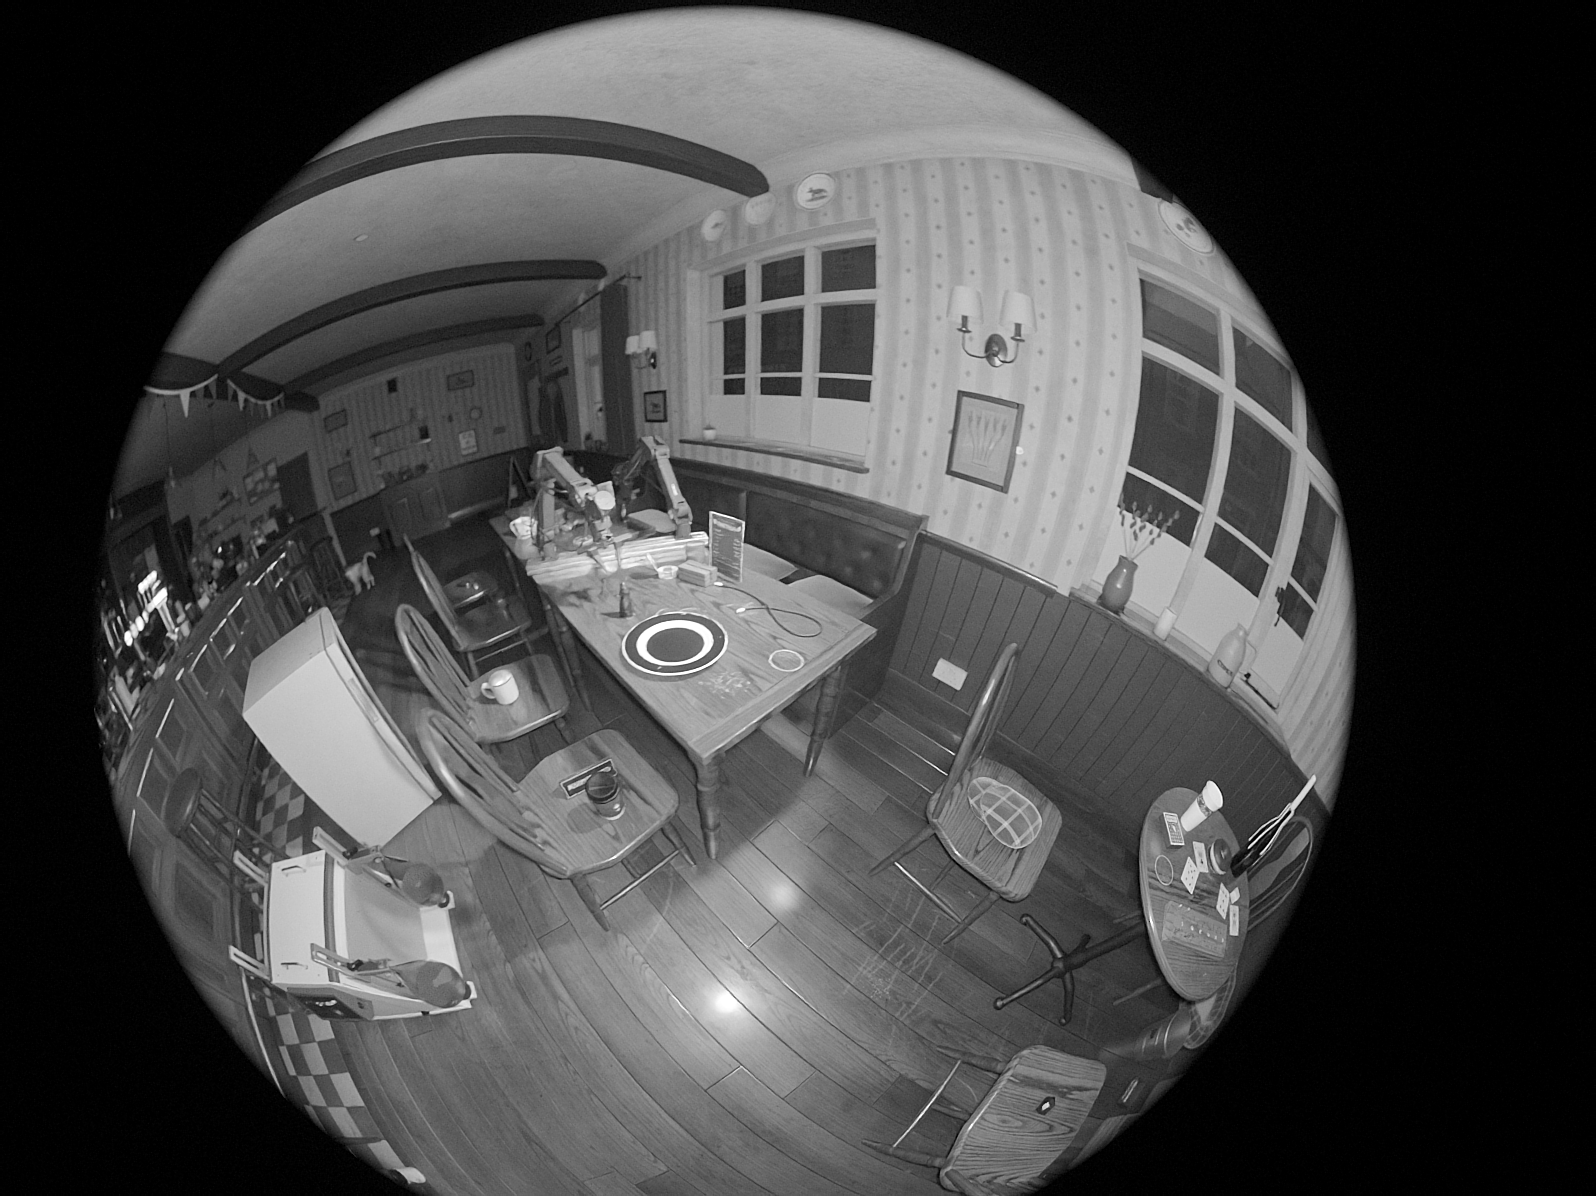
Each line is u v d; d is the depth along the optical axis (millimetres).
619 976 833
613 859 781
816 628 1040
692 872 1146
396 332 1986
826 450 1698
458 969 721
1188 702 647
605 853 789
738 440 2106
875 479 1466
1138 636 767
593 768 942
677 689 842
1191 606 646
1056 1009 502
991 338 813
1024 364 784
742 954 911
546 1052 578
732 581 1271
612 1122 413
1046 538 1003
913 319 987
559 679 1301
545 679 1298
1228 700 457
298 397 1821
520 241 1307
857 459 1593
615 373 2279
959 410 1042
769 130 531
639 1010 746
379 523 4124
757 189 943
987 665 1376
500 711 1157
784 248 1227
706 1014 748
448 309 2035
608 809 826
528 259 1618
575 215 1169
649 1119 439
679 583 1261
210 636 820
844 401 1527
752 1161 315
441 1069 398
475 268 1423
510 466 3752
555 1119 380
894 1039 620
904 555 1355
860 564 1595
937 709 1641
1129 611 852
